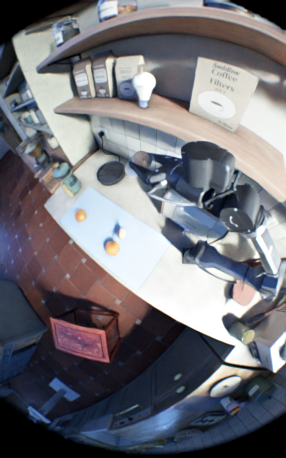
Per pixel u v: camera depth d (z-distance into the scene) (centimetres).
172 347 96.1
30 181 193.0
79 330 74.8
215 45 9.4
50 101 35.5
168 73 24.8
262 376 22.9
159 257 58.9
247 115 24.2
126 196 70.3
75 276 136.5
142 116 25.7
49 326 107.7
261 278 27.5
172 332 115.1
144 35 11.1
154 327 117.8
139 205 68.4
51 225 159.4
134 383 72.8
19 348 50.1
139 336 113.3
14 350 41.1
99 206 67.9
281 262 19.9
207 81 16.8
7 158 248.4
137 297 130.5
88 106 31.1
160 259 58.9
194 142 16.6
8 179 204.5
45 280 131.5
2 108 82.8
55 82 28.6
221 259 39.6
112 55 17.4
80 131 66.4
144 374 80.8
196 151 15.2
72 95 42.8
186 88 27.6
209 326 46.7
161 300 52.3
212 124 25.2
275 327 31.6
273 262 18.4
